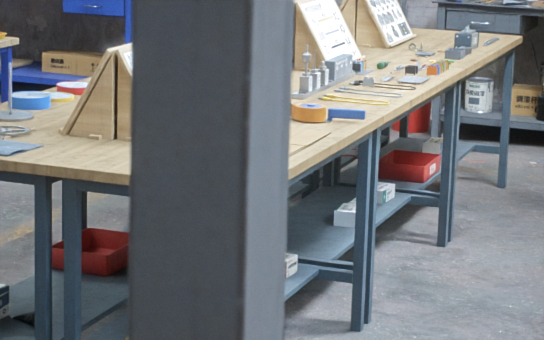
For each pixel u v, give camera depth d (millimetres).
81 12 9764
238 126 673
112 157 4534
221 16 666
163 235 697
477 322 5656
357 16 7159
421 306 5830
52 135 4835
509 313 5778
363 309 5507
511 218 7256
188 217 691
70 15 10573
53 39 10657
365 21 7150
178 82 679
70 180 4424
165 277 701
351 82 6022
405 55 6917
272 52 691
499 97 9603
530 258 6561
